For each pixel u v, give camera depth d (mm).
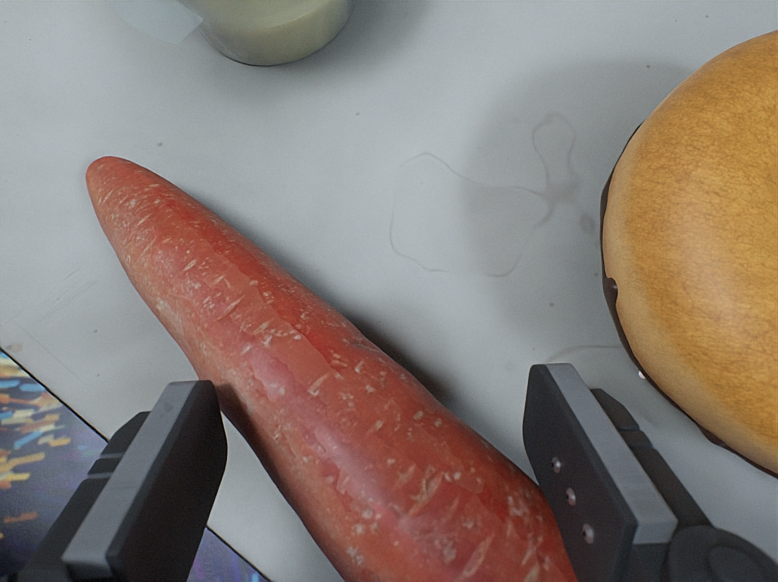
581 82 145
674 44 146
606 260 107
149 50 161
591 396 80
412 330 128
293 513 117
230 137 149
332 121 148
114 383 130
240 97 153
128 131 153
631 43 147
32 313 138
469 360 124
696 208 88
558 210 134
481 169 139
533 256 131
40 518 121
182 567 74
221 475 93
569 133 140
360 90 150
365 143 145
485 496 79
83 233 144
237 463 122
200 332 97
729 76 95
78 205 147
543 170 138
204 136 150
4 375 132
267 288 101
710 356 85
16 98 160
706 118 92
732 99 92
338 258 135
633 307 97
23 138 155
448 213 136
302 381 89
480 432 119
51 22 168
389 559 77
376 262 134
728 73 96
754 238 84
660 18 149
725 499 111
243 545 116
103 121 155
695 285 86
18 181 151
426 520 77
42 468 124
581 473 71
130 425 82
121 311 136
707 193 88
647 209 94
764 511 110
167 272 103
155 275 104
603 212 111
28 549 119
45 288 140
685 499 66
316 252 136
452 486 79
